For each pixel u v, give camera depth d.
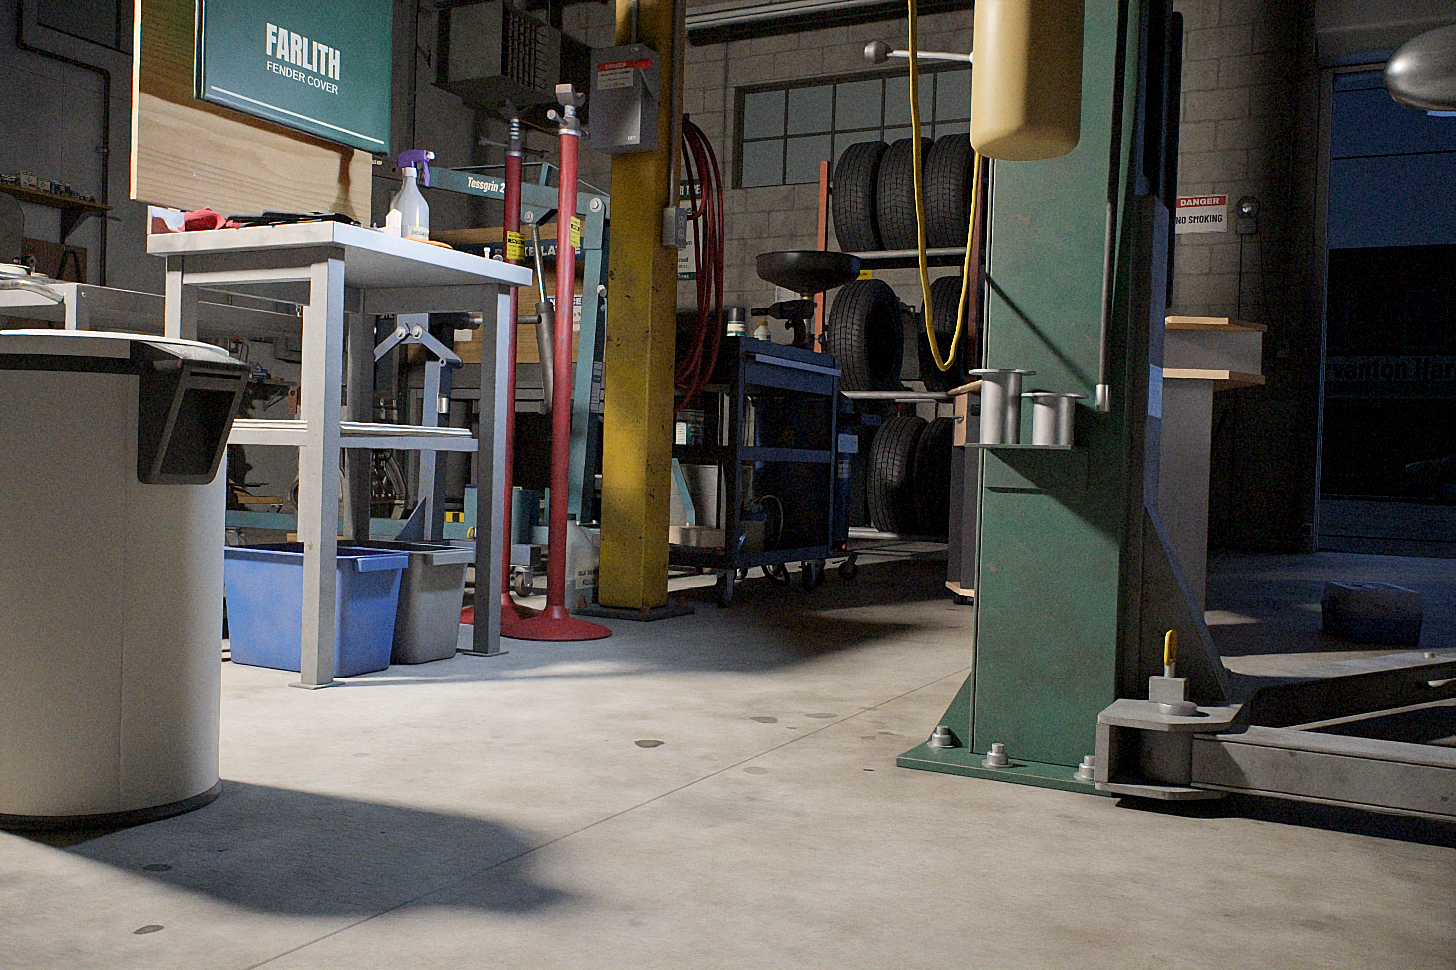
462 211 10.521
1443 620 4.499
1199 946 1.307
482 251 7.490
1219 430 8.216
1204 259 8.678
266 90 2.871
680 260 10.516
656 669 2.915
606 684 2.702
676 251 3.938
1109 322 1.967
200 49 2.737
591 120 3.791
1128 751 1.969
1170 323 3.383
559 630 3.336
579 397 5.183
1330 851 1.656
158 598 1.621
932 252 6.404
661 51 3.818
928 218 6.317
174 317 2.742
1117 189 1.960
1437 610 4.846
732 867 1.512
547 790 1.833
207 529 1.689
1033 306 2.036
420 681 2.667
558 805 1.756
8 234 4.100
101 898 1.343
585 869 1.488
